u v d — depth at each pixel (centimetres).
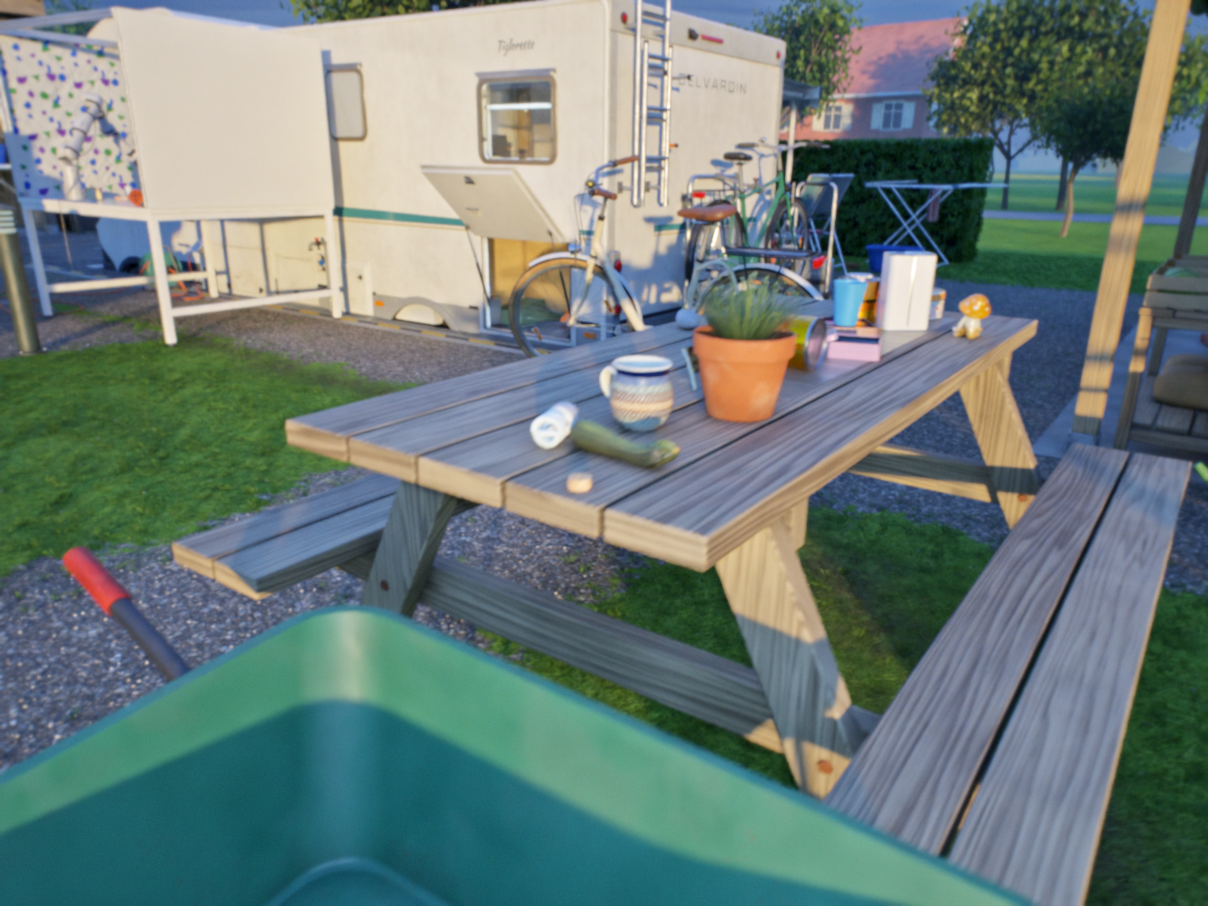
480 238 574.0
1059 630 133.1
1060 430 391.1
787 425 129.4
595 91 497.0
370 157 615.5
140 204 542.2
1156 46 310.1
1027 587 146.5
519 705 89.6
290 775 92.7
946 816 94.8
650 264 562.1
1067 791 99.0
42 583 239.7
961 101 3489.5
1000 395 206.7
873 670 203.5
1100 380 344.8
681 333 199.3
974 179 1025.2
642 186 510.6
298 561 151.8
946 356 178.2
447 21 546.2
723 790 80.0
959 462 220.6
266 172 566.2
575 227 528.2
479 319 593.2
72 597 232.3
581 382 153.4
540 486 103.8
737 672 127.6
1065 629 133.4
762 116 647.6
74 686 193.8
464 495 110.0
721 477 107.4
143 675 197.9
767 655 115.9
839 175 869.2
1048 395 452.6
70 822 74.6
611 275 429.0
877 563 258.2
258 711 90.1
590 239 523.9
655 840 82.3
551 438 119.6
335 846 95.0
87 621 220.5
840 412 136.6
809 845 76.4
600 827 84.7
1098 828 93.8
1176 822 158.9
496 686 90.9
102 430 372.1
